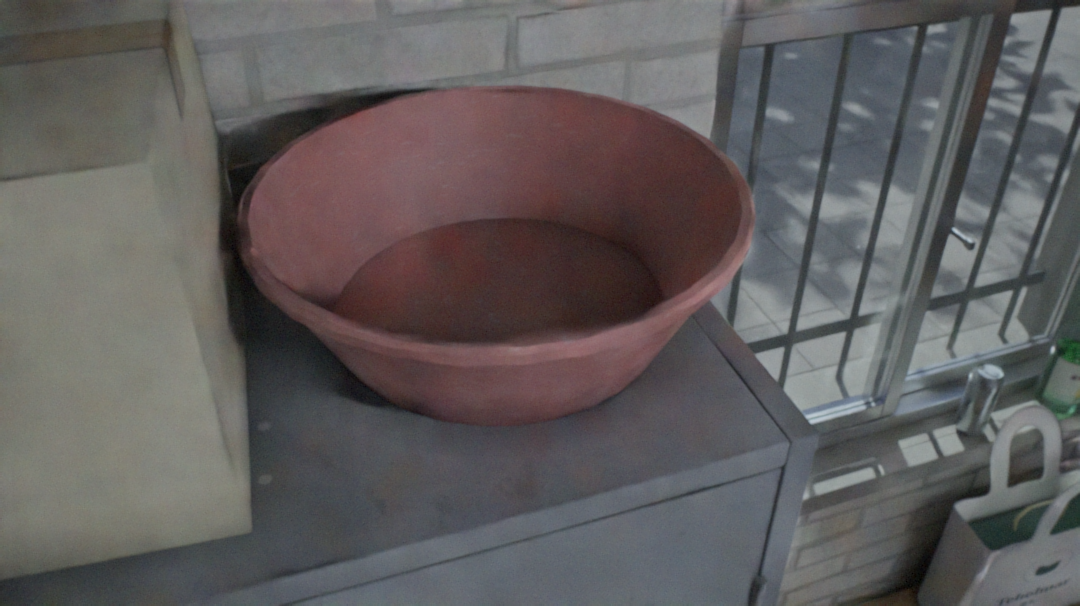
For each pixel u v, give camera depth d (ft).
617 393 2.233
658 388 2.246
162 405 1.647
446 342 1.791
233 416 1.905
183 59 2.064
